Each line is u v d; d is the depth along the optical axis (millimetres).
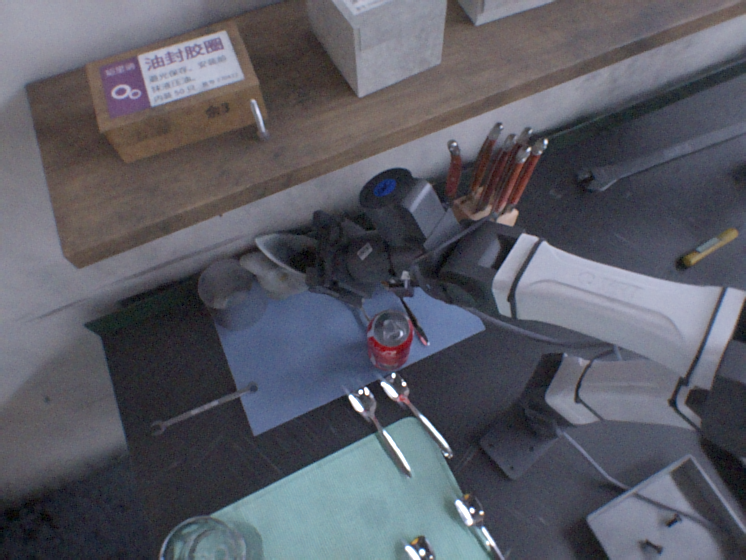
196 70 425
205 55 432
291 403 768
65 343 872
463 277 479
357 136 448
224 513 707
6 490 1306
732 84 1021
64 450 1252
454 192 727
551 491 715
